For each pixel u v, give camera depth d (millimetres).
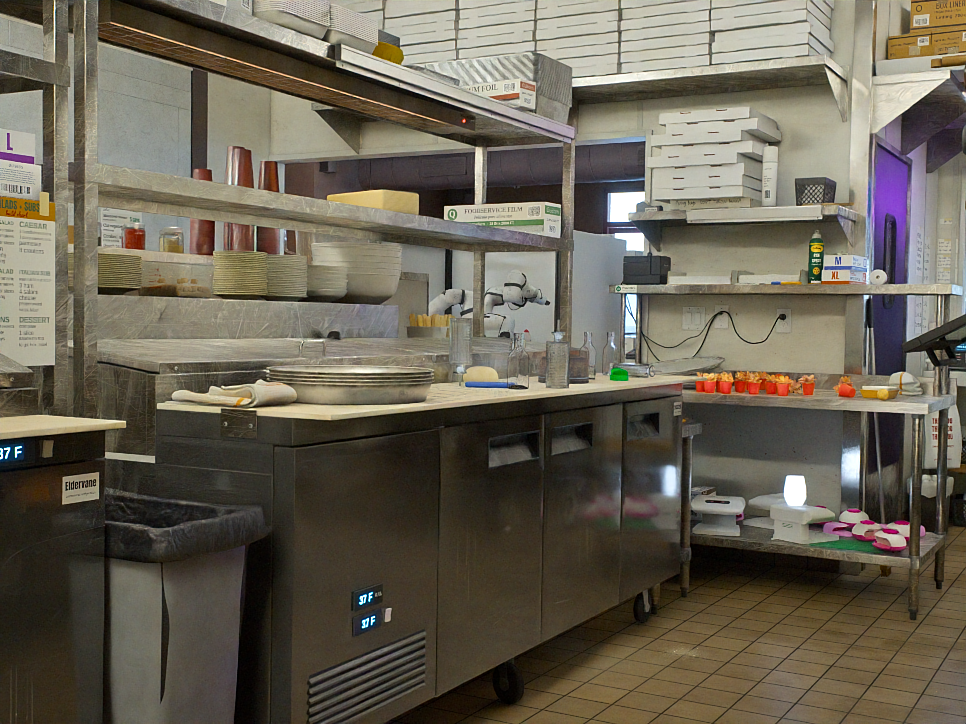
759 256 5784
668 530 4491
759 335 5793
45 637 2142
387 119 4517
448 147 6606
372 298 4252
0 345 2488
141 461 2717
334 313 3983
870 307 5611
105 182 2724
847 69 5561
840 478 5620
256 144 7117
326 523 2610
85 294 2687
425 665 2991
